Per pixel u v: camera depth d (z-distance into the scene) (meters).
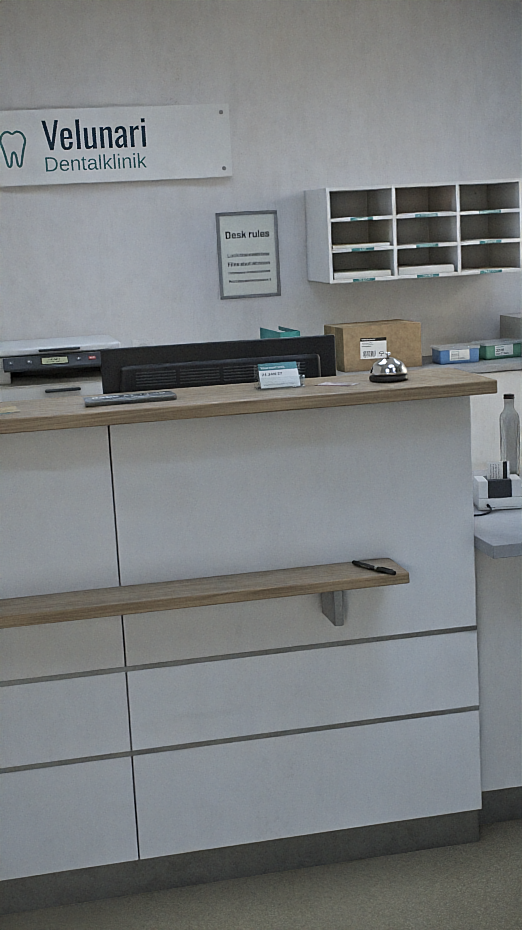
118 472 2.893
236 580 2.926
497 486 3.321
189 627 2.980
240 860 3.116
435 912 2.927
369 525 3.034
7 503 2.852
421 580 3.081
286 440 2.962
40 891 3.024
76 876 3.036
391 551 3.055
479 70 5.279
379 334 4.992
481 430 5.020
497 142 5.339
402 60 5.208
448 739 3.157
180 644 2.982
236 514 2.963
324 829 3.125
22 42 4.900
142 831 3.030
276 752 3.070
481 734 3.274
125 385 3.143
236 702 3.031
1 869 2.973
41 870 2.993
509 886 3.023
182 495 2.931
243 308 5.224
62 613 2.771
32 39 4.906
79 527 2.893
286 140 5.159
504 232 5.215
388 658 3.093
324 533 3.014
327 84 5.160
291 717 3.065
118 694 2.969
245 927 2.906
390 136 5.243
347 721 3.096
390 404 3.000
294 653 3.042
